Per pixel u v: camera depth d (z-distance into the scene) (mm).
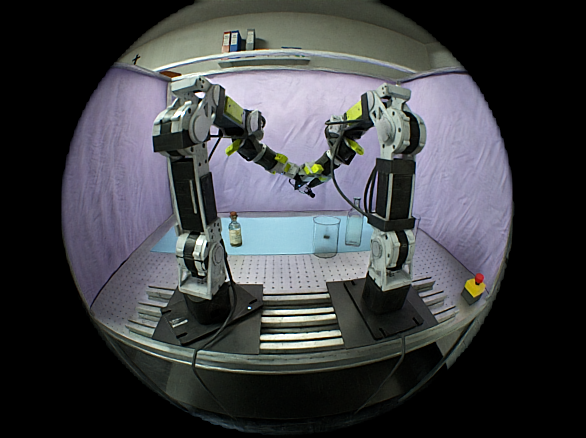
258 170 1179
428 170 905
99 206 556
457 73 513
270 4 1258
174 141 303
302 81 1041
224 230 1006
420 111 903
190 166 352
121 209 705
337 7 1249
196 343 366
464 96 538
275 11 1419
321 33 1536
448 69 546
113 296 497
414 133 343
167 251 801
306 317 464
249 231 999
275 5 1285
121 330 379
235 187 1195
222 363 377
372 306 440
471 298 437
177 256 394
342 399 715
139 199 845
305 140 1138
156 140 308
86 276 430
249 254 809
